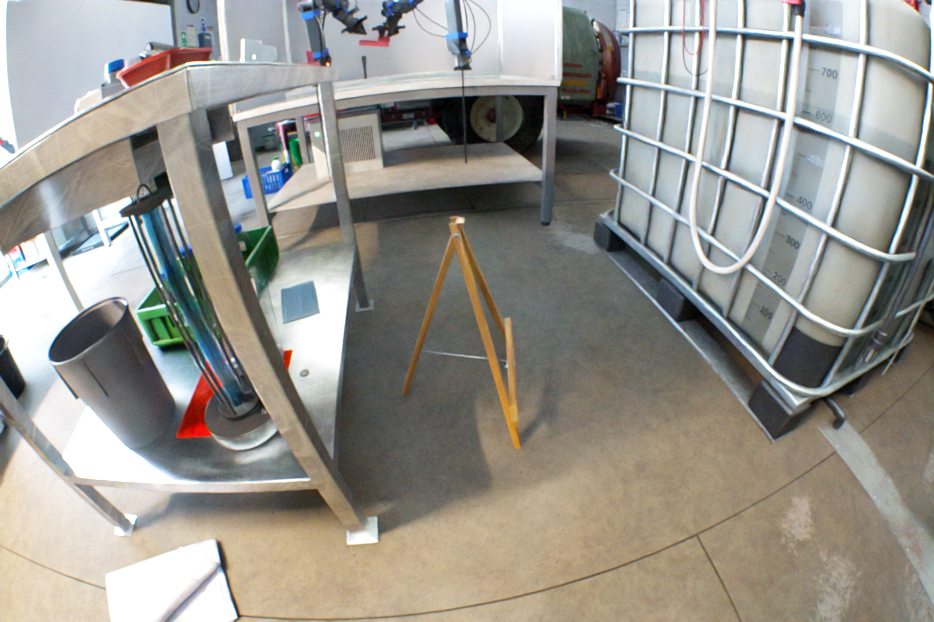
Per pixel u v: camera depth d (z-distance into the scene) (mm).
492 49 2178
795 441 768
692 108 913
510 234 1793
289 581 571
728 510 658
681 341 1132
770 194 690
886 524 487
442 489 767
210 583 523
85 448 492
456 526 695
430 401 976
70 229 2353
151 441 537
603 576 588
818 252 613
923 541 387
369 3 1854
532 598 565
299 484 521
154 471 488
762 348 844
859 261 542
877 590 367
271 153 4256
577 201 2170
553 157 1672
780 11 509
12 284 1883
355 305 1344
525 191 2321
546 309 1294
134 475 472
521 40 1800
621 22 4506
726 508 663
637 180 1315
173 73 194
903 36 262
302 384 685
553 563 621
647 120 1163
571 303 1320
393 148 3631
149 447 528
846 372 760
